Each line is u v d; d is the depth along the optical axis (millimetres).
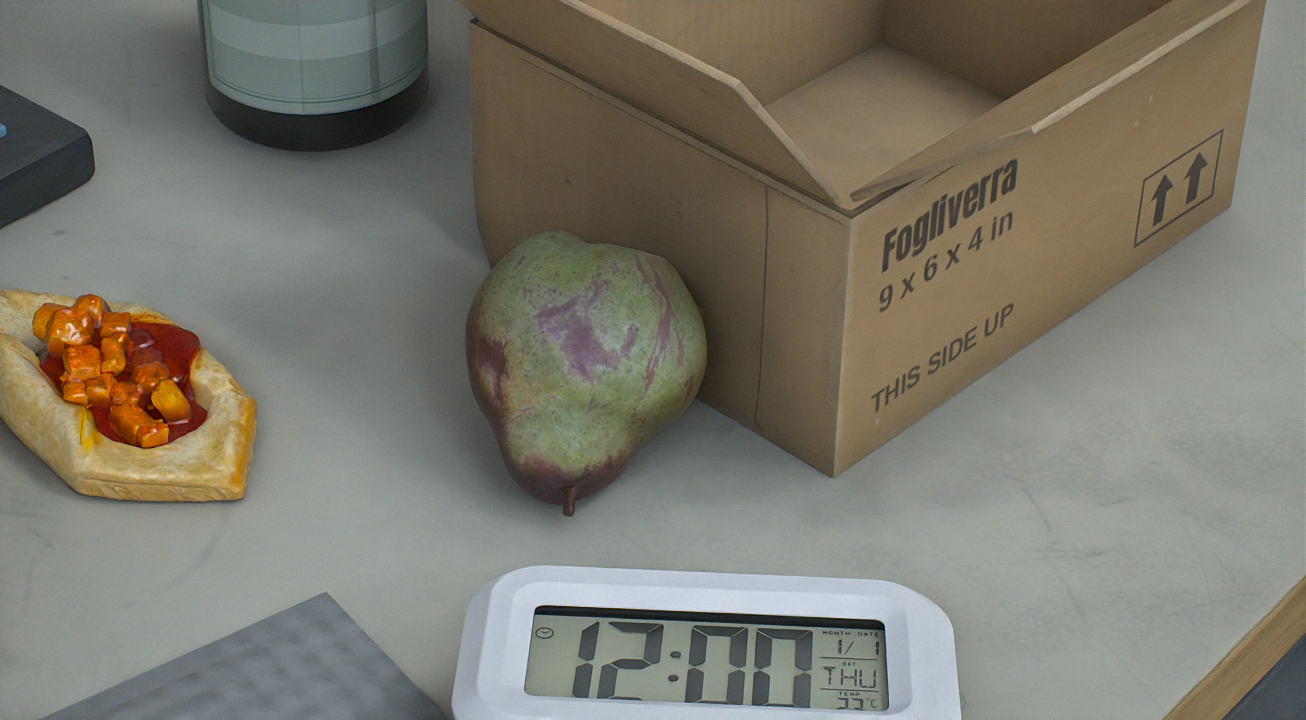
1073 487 881
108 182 1016
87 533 859
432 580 843
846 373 861
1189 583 845
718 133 835
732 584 775
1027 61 1046
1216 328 951
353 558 851
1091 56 866
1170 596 840
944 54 1075
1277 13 1124
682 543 858
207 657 811
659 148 874
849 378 864
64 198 1008
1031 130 760
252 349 936
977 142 785
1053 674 813
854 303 846
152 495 868
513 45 904
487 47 913
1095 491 880
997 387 923
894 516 869
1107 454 895
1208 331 949
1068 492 879
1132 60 794
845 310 845
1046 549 857
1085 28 1018
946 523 867
